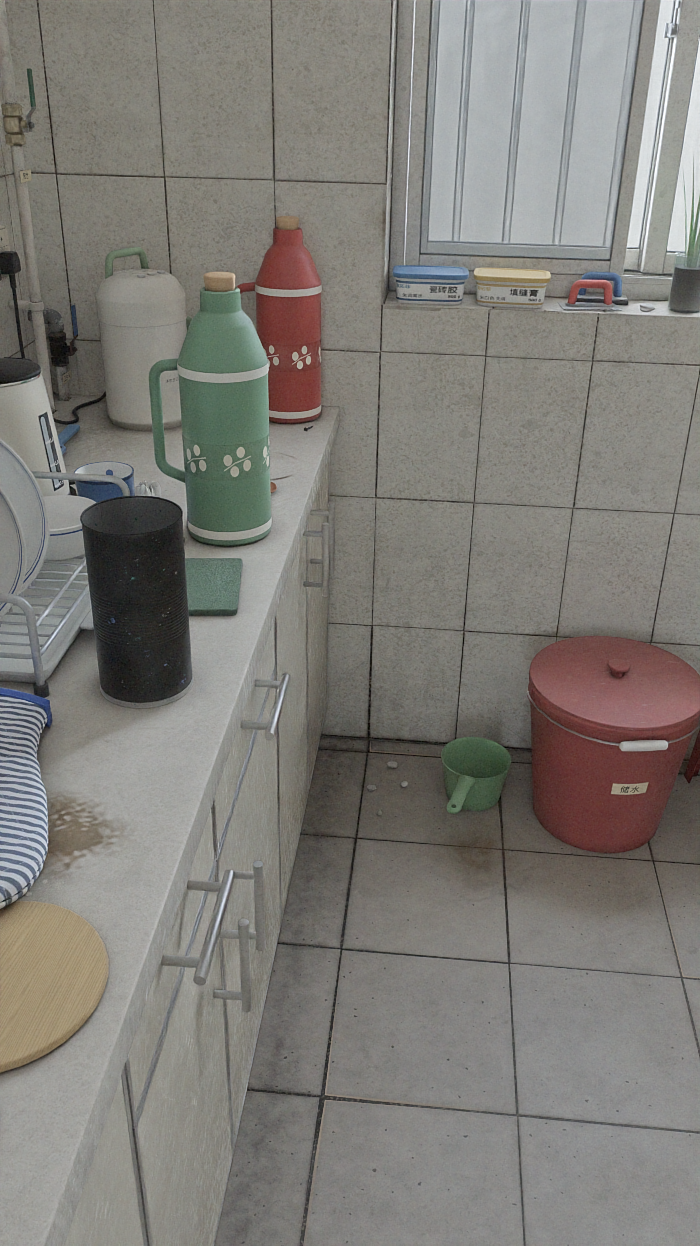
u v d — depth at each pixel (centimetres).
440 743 239.9
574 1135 152.6
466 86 187.8
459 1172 147.1
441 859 205.0
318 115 179.5
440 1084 159.8
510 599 220.4
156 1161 94.3
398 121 191.4
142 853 88.1
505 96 187.9
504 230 198.8
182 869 88.8
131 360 181.4
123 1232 84.1
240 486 139.8
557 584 217.7
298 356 187.0
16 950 77.3
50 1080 68.4
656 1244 138.7
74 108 182.6
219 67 177.3
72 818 92.0
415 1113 155.3
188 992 103.8
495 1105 156.7
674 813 219.0
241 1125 153.0
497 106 188.8
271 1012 171.3
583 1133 152.9
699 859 206.4
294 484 165.6
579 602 219.2
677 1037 168.4
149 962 79.3
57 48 178.3
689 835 212.8
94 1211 75.6
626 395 197.5
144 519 108.3
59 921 79.9
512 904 194.4
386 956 182.5
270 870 158.5
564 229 197.7
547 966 181.3
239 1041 138.2
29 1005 72.8
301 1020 170.0
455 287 193.1
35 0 175.1
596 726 189.7
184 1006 102.3
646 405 198.0
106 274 179.6
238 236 190.3
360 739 241.1
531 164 192.9
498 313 192.5
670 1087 160.1
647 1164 148.8
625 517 209.2
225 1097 129.7
